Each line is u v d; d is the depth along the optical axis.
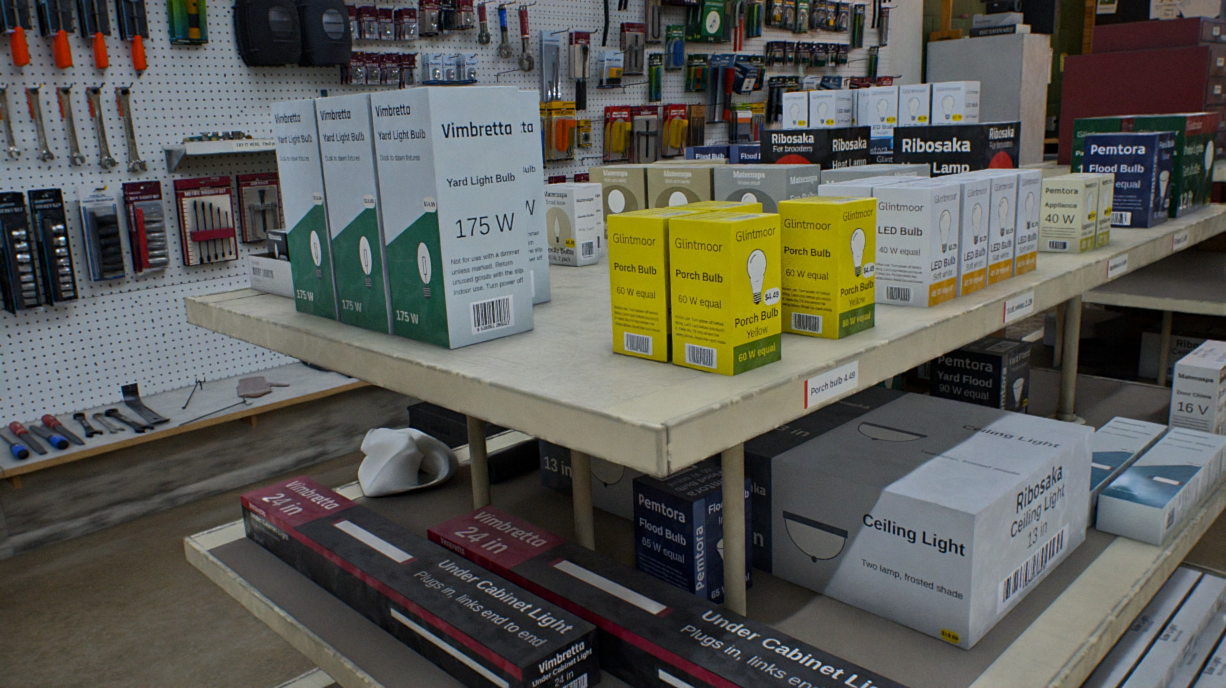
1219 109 2.608
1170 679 1.360
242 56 2.895
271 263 1.115
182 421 2.576
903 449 1.073
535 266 0.986
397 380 0.789
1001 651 0.926
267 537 1.215
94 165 2.674
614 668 0.909
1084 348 3.164
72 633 2.002
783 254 0.800
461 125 0.784
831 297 0.773
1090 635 0.945
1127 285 2.705
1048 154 7.250
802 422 1.183
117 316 2.771
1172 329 2.975
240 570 1.173
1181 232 1.327
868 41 5.496
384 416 3.128
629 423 0.587
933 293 0.889
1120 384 1.772
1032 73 5.807
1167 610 1.493
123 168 2.729
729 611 0.906
